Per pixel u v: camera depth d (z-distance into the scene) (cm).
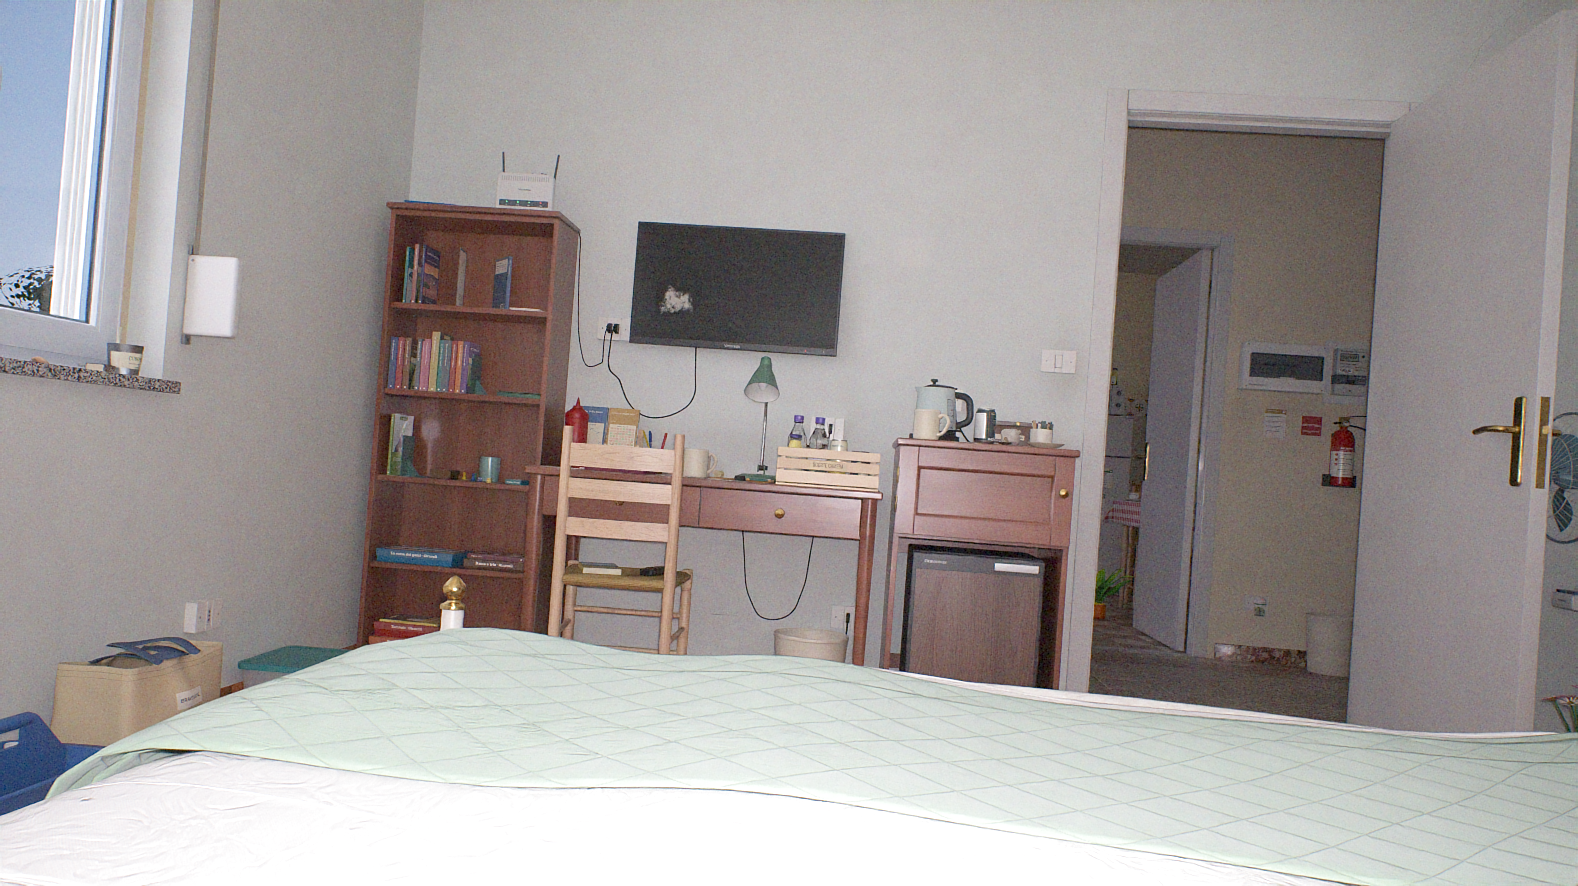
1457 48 376.3
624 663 141.7
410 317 394.6
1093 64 385.7
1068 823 84.7
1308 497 564.4
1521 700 282.0
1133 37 384.8
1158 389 652.4
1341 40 379.3
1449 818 100.6
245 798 80.6
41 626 236.2
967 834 82.8
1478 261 315.3
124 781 83.7
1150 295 972.6
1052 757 109.9
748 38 395.4
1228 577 566.7
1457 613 312.8
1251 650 564.5
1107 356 382.2
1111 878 78.3
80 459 244.2
